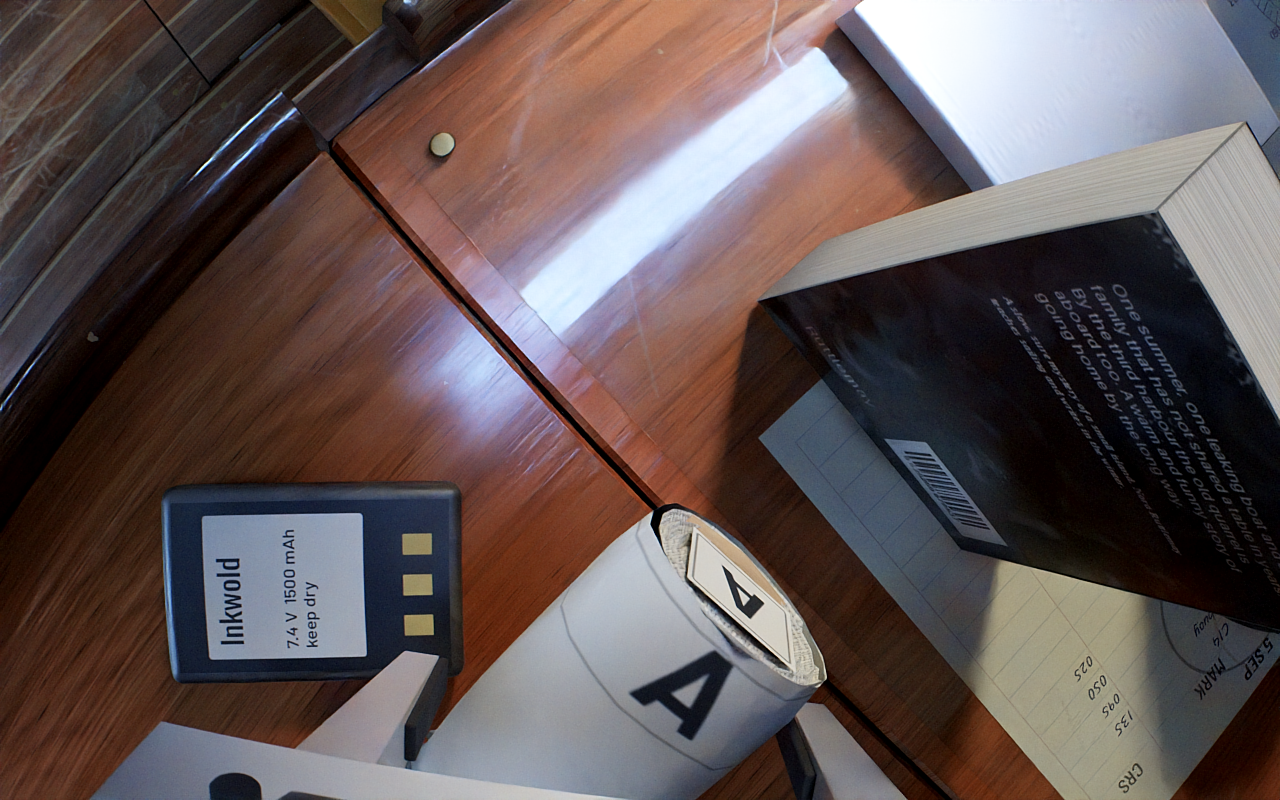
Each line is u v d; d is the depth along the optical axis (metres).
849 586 0.331
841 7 0.298
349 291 0.242
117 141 0.755
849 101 0.306
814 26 0.295
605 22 0.263
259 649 0.228
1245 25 0.384
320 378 0.242
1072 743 0.386
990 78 0.307
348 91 0.230
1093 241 0.164
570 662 0.155
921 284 0.220
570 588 0.166
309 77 0.860
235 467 0.233
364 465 0.252
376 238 0.243
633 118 0.274
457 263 0.256
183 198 0.193
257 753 0.093
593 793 0.158
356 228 0.240
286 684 0.247
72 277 0.758
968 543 0.335
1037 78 0.316
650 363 0.289
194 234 0.199
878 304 0.243
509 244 0.263
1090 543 0.264
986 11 0.303
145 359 0.214
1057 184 0.191
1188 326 0.164
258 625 0.227
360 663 0.243
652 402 0.291
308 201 0.231
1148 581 0.256
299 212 0.231
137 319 0.199
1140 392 0.191
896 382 0.273
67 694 0.211
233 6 0.791
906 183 0.320
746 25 0.285
